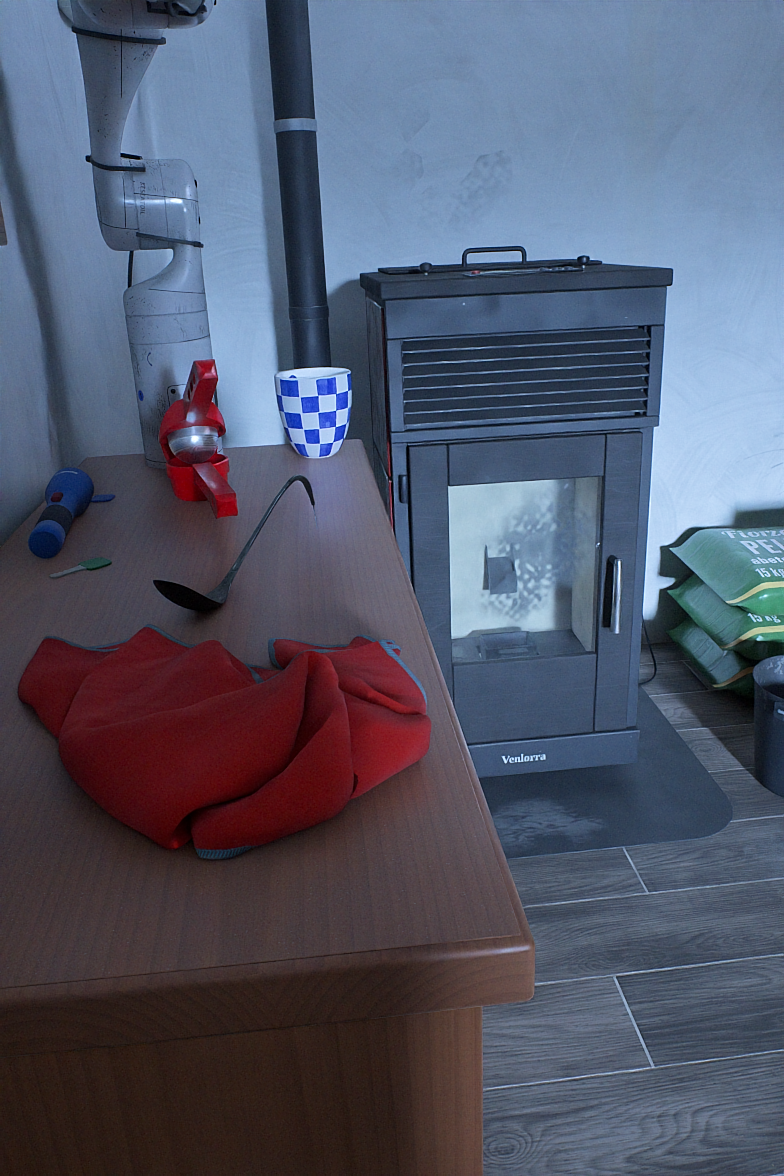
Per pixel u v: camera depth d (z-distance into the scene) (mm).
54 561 750
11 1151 351
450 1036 352
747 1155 1117
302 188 1765
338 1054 350
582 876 1627
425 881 357
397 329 1534
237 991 318
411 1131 369
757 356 2266
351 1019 328
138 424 1548
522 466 1638
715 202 2119
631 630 1780
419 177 2039
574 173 2069
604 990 1379
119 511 885
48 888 363
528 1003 1362
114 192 927
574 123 2030
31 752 463
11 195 931
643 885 1599
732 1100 1191
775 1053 1256
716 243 2154
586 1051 1276
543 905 1563
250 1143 362
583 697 1822
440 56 1954
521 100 2003
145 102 1906
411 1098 362
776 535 2267
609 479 1663
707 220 2132
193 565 725
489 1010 1353
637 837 1721
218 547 765
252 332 2125
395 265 2102
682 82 2022
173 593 587
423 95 1980
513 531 1694
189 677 472
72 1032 318
